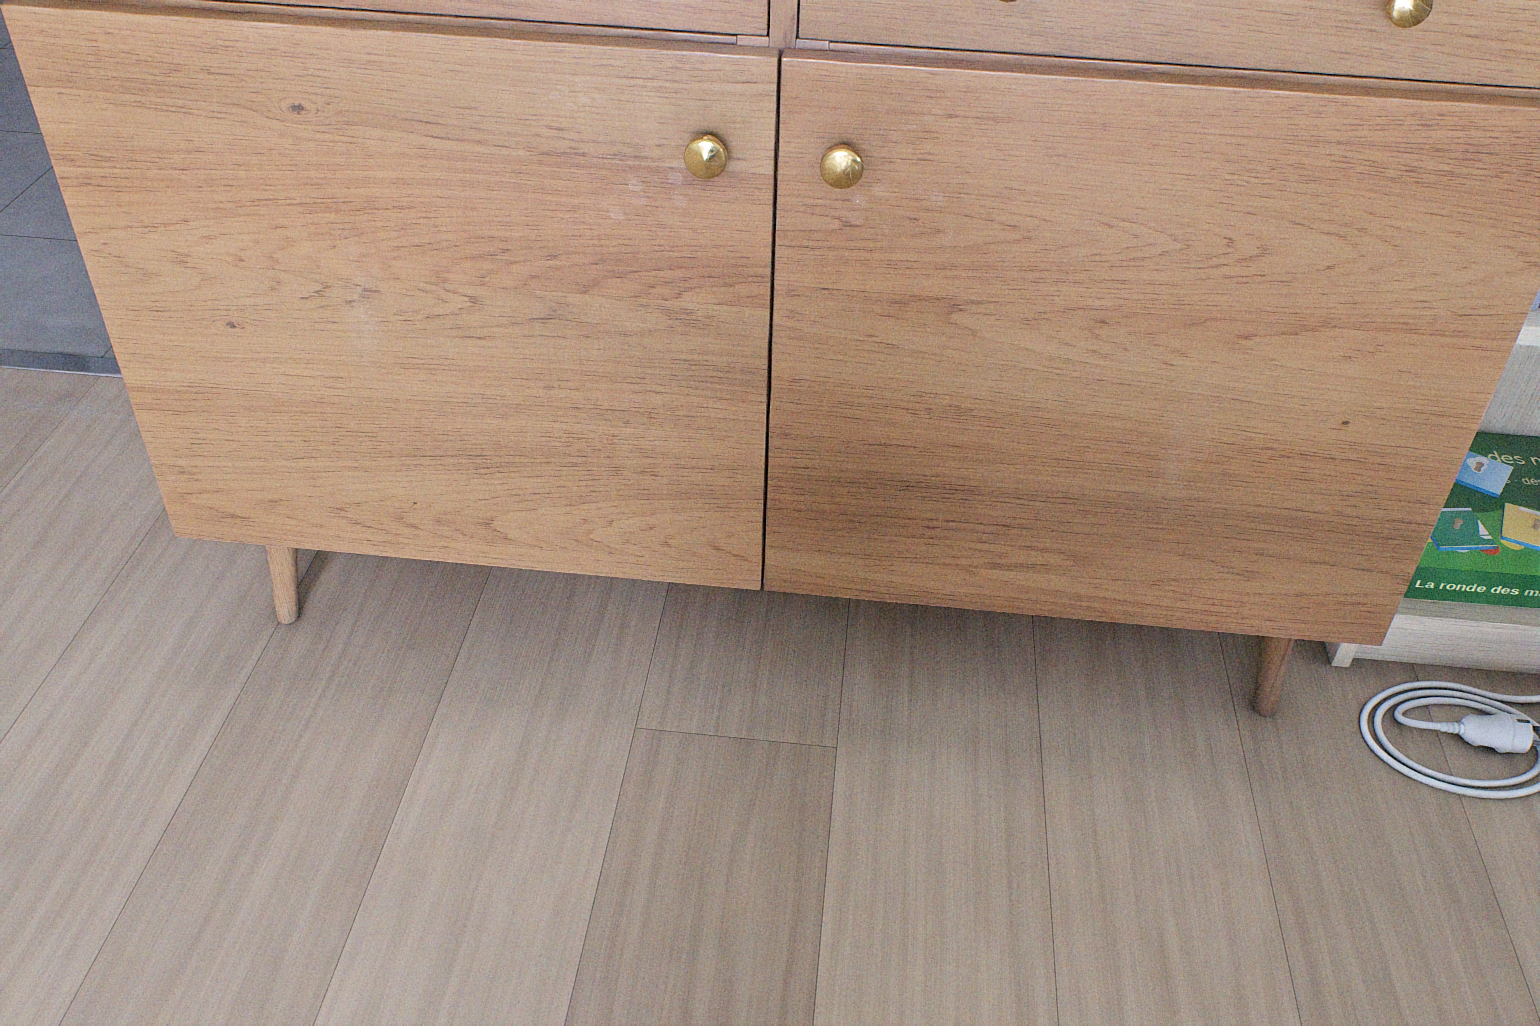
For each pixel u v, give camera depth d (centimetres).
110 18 93.4
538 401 110.4
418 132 96.5
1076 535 113.5
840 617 142.1
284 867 116.6
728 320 103.7
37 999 106.6
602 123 94.6
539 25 92.6
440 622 139.9
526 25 92.7
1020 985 110.0
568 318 105.1
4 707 129.4
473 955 110.7
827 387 106.7
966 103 91.1
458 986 108.5
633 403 109.6
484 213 100.0
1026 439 107.9
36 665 133.7
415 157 97.7
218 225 103.0
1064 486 110.4
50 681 132.1
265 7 93.8
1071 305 99.9
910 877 117.7
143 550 147.0
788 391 107.3
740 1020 107.0
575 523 118.3
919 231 97.4
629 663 136.2
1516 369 144.8
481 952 110.9
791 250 99.4
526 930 112.6
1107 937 113.7
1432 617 133.4
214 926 112.0
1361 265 95.6
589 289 103.2
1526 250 93.6
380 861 117.3
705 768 126.2
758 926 113.5
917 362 104.4
